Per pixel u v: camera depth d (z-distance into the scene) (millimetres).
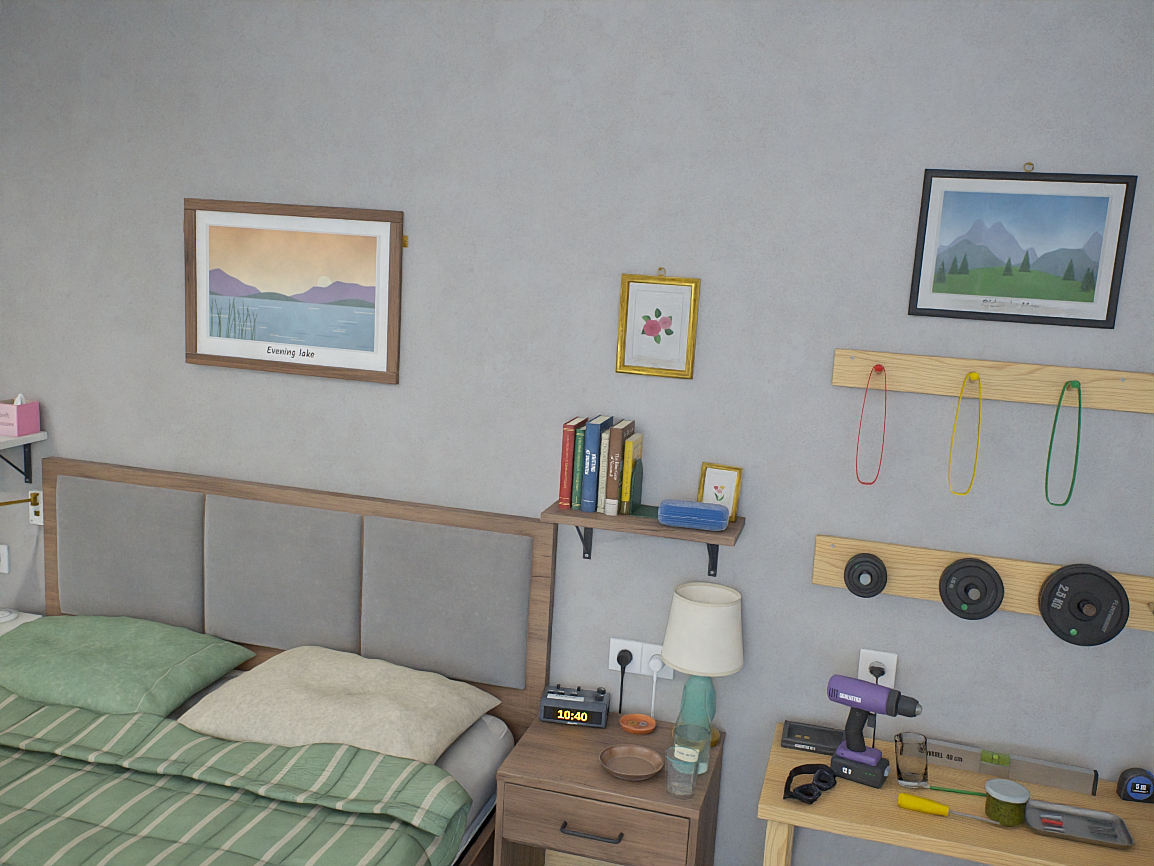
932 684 2635
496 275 2764
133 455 3140
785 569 2686
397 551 2880
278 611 3004
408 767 2347
